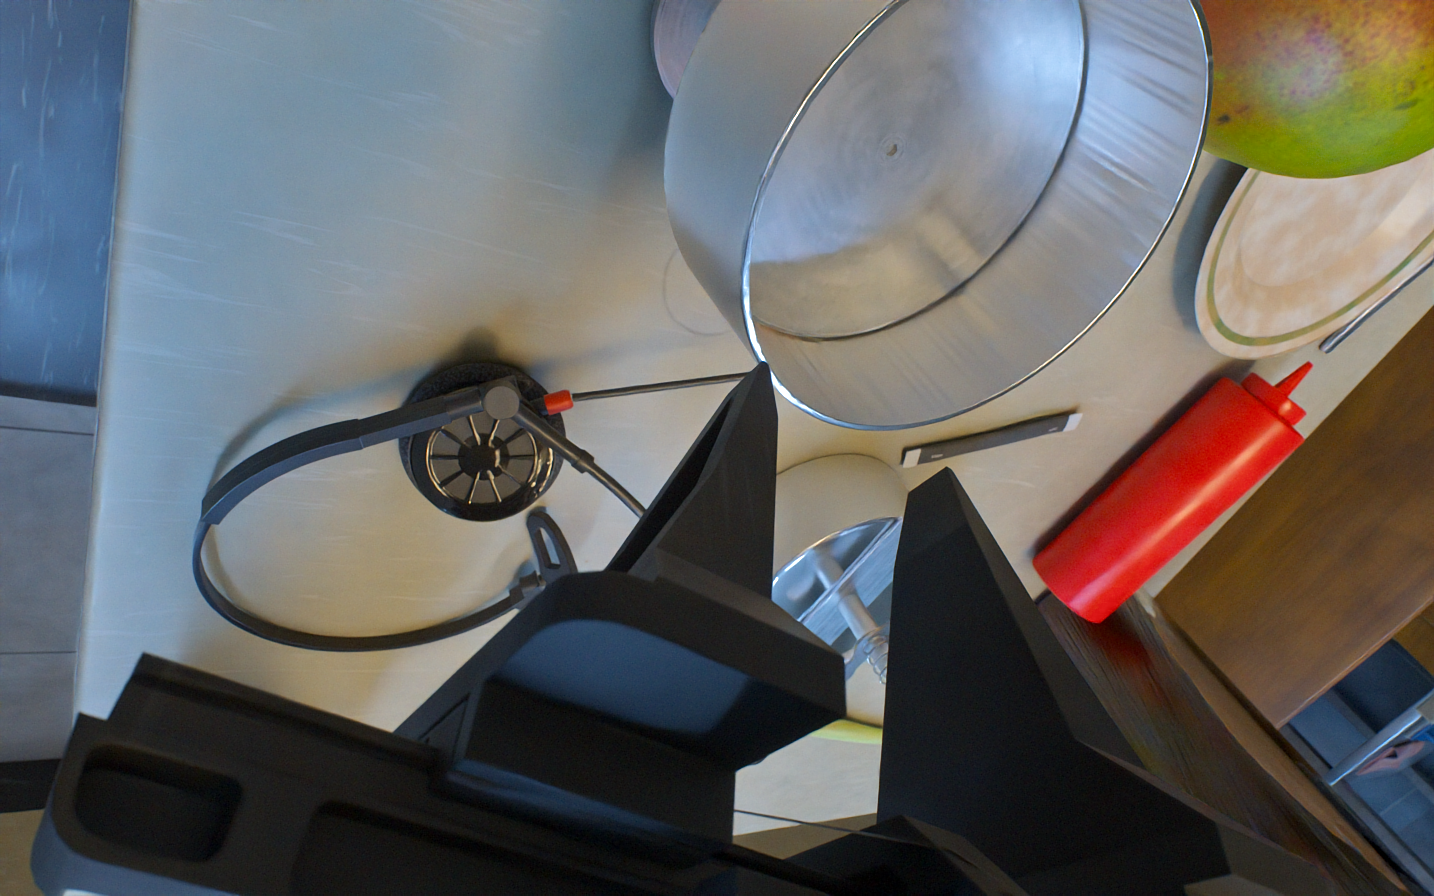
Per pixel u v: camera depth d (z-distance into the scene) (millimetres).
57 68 472
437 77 272
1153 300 468
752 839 1838
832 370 246
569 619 76
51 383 580
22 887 1271
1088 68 231
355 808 81
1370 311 539
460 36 267
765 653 82
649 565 92
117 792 77
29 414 1056
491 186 300
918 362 253
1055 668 140
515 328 339
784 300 244
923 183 236
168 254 277
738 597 94
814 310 251
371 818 82
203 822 79
